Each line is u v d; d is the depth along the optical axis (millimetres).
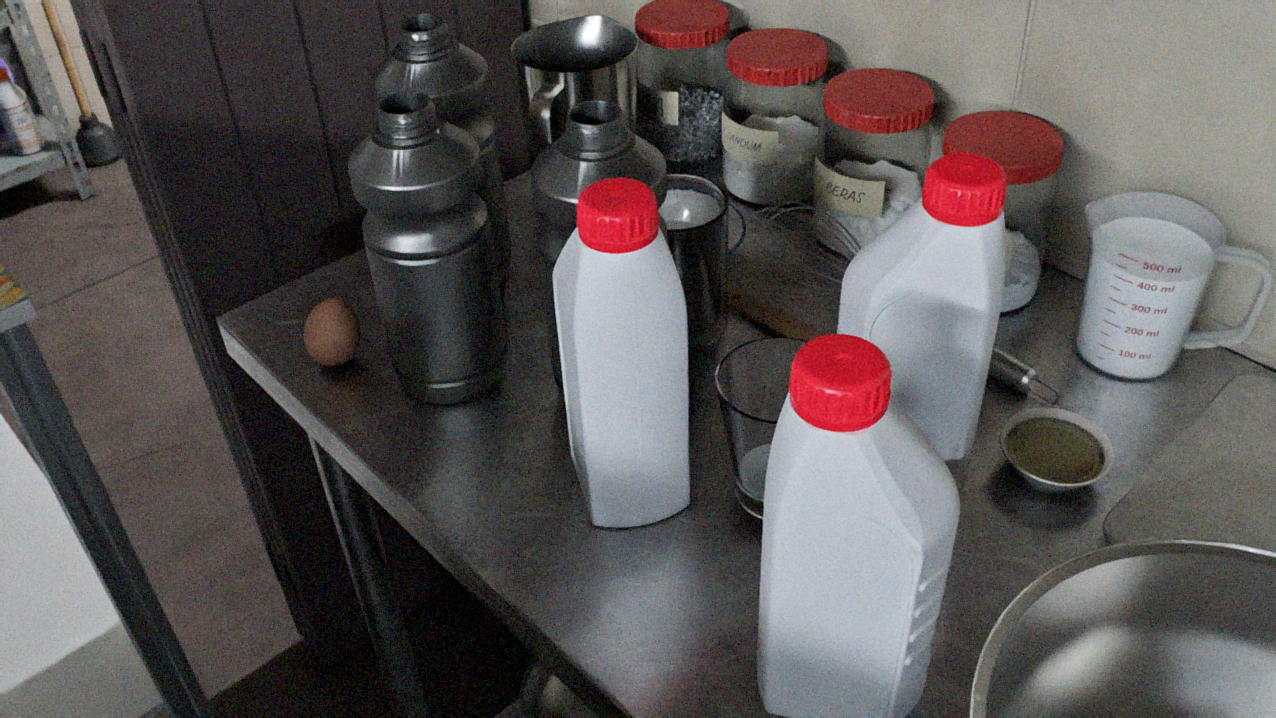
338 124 1250
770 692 618
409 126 723
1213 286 854
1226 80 775
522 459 798
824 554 538
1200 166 819
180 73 1101
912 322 659
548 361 880
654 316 641
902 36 969
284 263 1284
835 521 523
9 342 1007
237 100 1155
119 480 2009
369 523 1083
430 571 1710
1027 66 890
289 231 1269
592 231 615
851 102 905
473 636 1720
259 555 1861
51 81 2596
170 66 1090
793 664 598
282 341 913
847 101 906
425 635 1724
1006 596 688
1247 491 722
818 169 952
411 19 841
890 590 544
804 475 515
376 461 802
